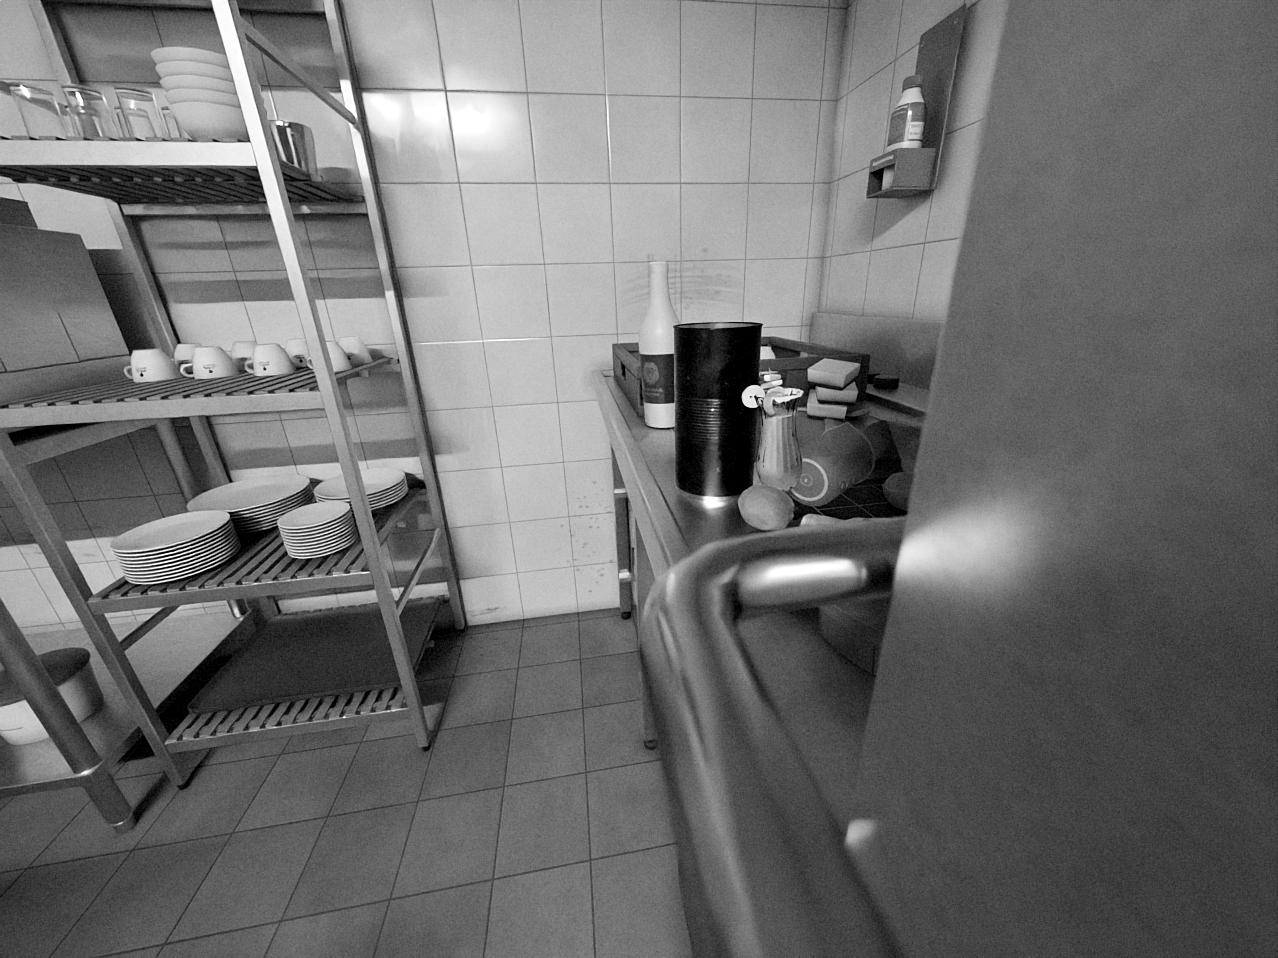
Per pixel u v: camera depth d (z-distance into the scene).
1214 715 0.070
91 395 0.905
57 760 1.038
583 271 1.377
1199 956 0.074
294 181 0.980
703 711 0.090
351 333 1.337
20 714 1.049
